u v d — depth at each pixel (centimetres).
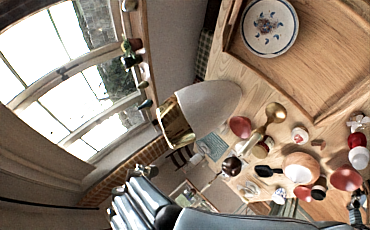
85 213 100.2
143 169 9.0
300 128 37.2
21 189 24.8
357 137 23.3
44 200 43.8
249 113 53.7
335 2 11.2
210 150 105.8
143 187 6.2
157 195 5.8
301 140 37.4
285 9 19.9
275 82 36.5
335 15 13.9
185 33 67.1
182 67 90.5
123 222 5.7
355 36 13.5
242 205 186.7
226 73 48.9
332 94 25.5
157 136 135.8
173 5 46.0
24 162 28.6
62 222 59.1
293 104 34.0
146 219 5.9
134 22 46.2
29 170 32.5
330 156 35.6
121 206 6.5
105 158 107.1
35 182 34.6
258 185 84.1
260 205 164.9
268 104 44.3
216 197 199.0
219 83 45.0
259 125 53.6
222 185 211.6
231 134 72.3
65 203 65.9
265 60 34.1
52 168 52.1
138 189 6.1
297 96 33.8
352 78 19.3
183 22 59.2
